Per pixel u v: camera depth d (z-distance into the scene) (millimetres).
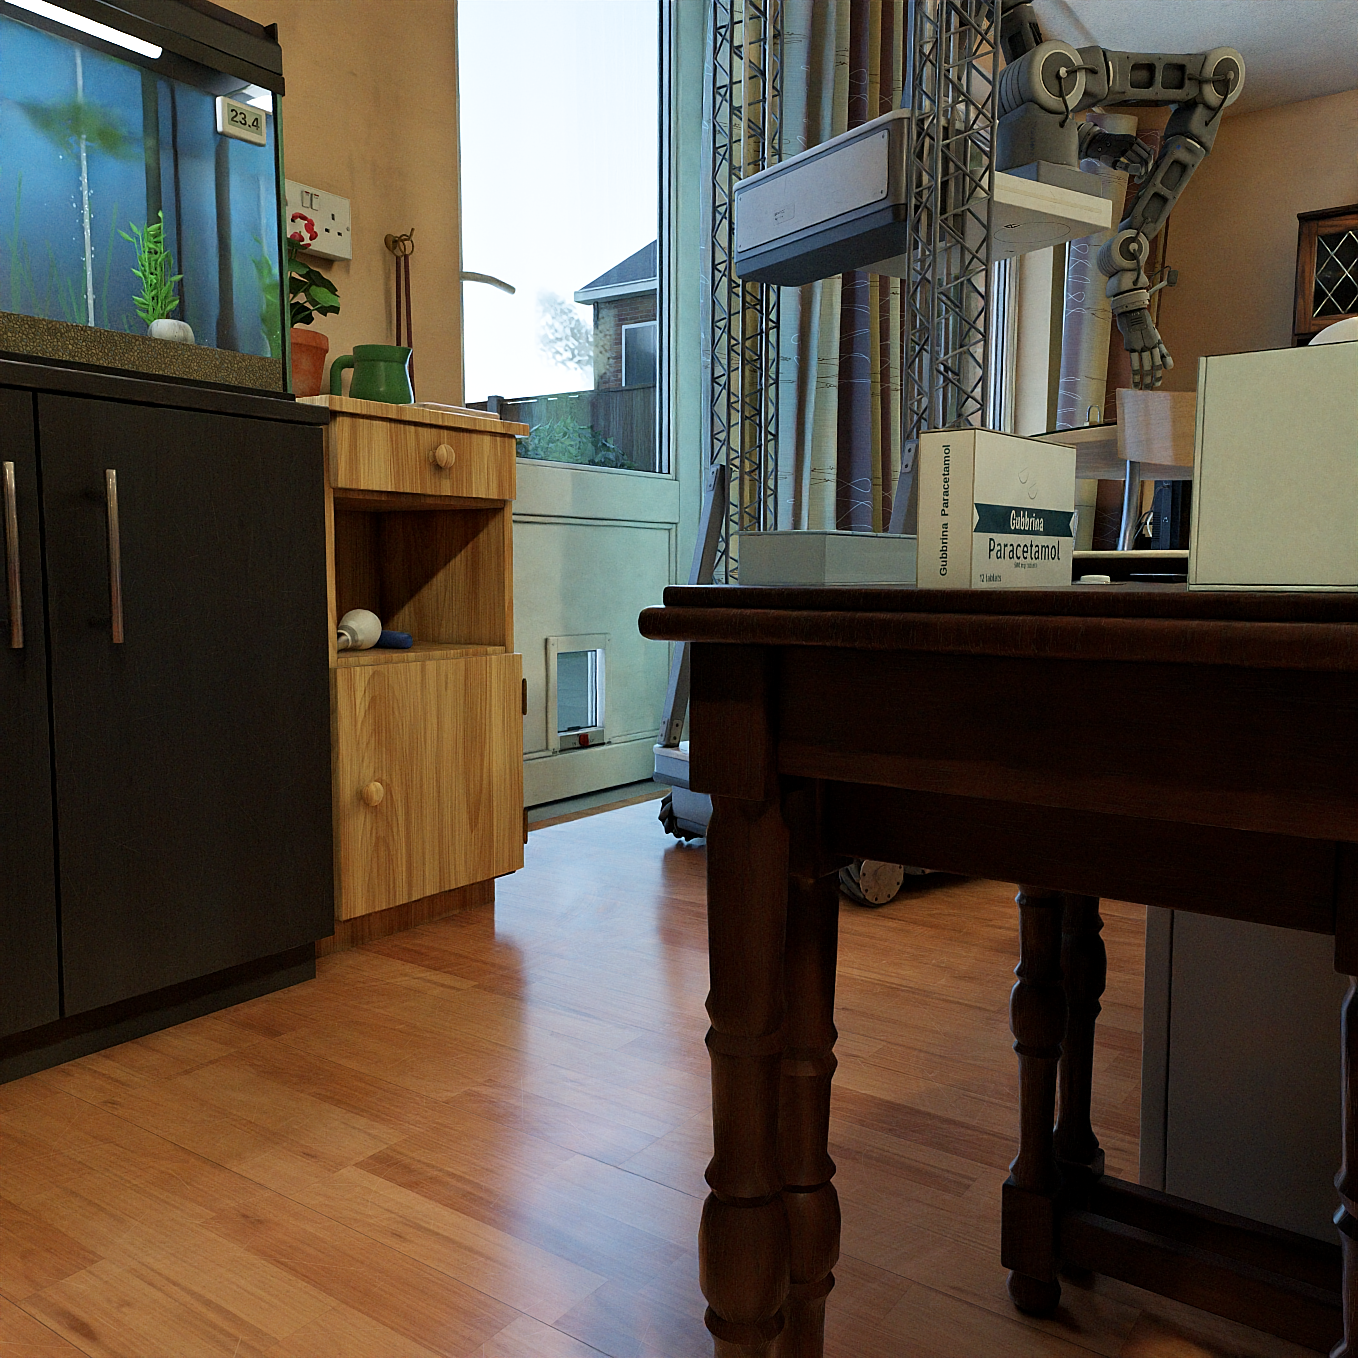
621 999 1424
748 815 476
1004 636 387
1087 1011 856
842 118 2713
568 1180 1007
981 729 420
